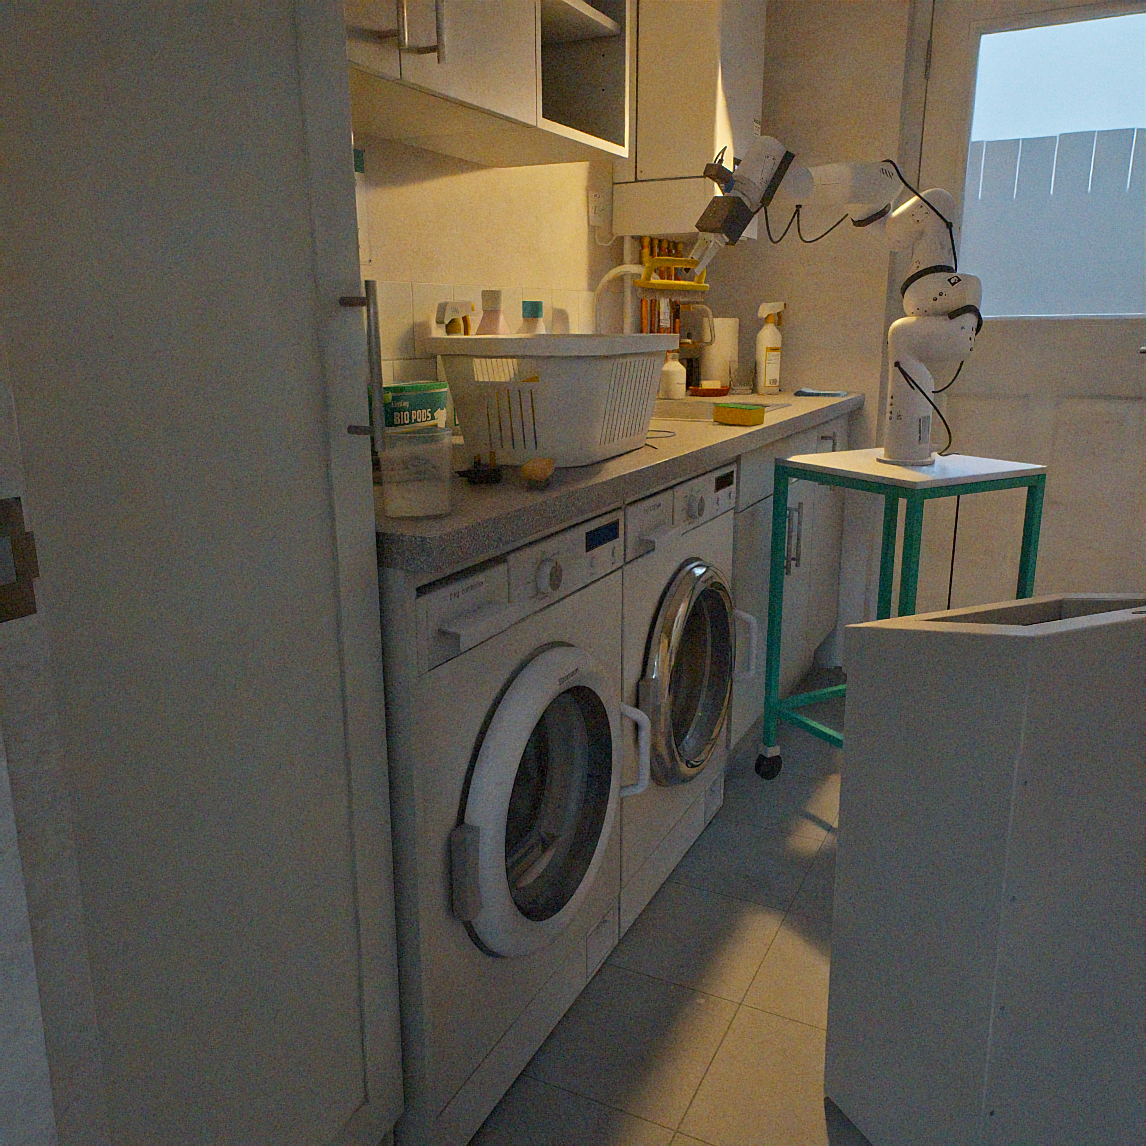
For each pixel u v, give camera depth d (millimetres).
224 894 973
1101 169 2854
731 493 2164
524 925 1399
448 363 1603
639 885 1934
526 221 2413
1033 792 1137
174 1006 933
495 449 1624
